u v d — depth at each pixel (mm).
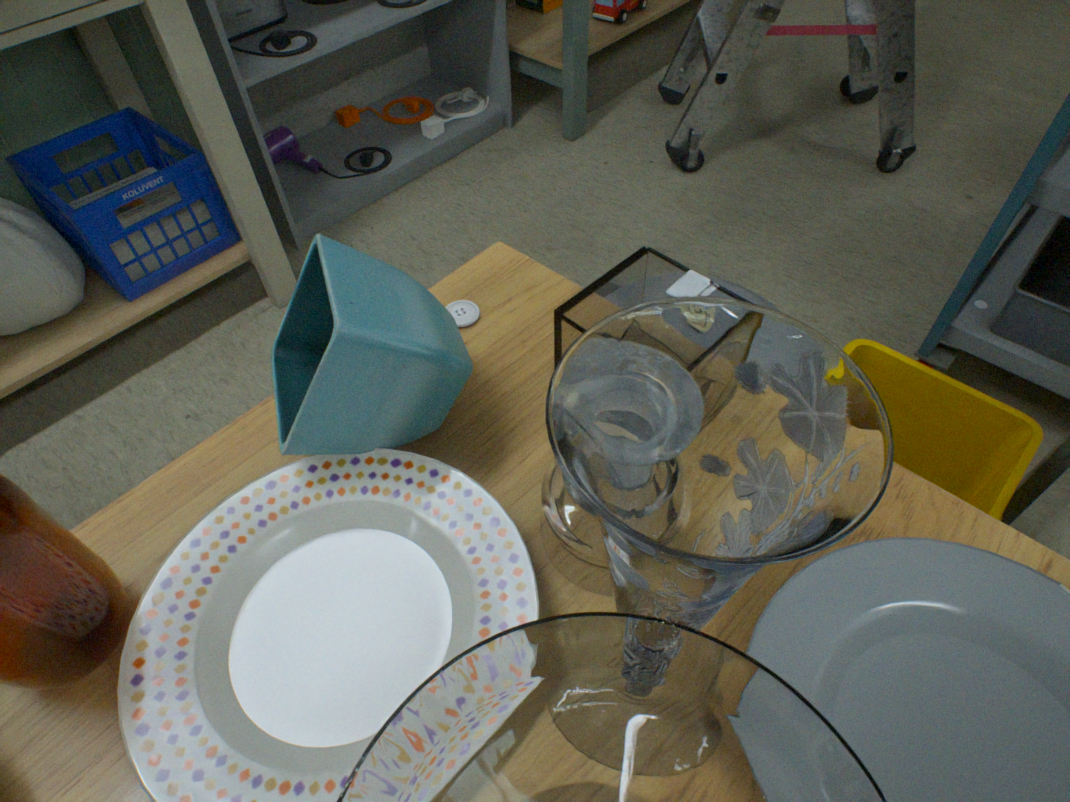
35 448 1490
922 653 306
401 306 352
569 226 1945
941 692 295
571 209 1998
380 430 362
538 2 2308
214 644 314
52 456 1474
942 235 1866
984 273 1506
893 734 285
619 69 2563
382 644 316
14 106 1582
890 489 367
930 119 2261
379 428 360
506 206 2018
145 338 1702
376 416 353
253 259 1655
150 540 361
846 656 303
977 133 2196
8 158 1510
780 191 2023
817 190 2020
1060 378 1272
